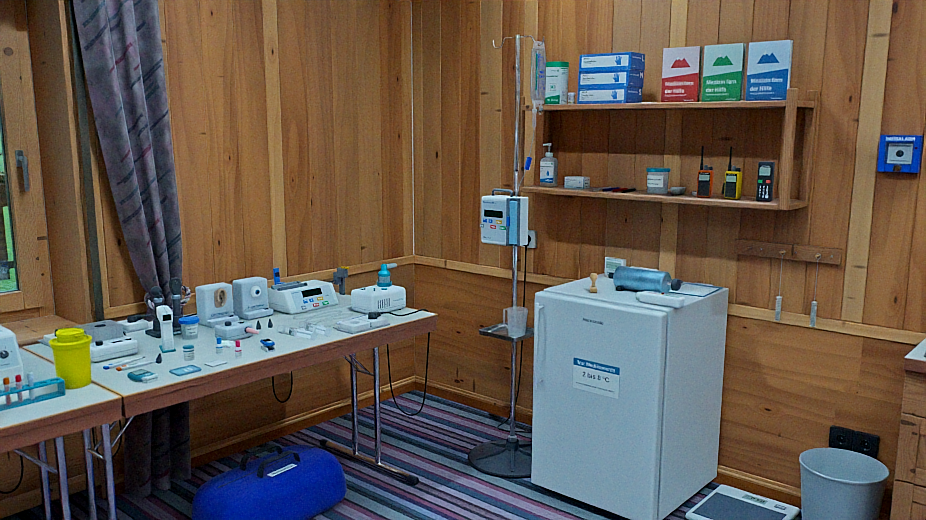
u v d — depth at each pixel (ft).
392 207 13.738
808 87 9.416
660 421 9.235
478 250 13.239
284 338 9.189
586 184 11.258
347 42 12.550
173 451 10.706
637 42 10.806
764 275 10.076
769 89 9.279
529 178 12.333
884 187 9.017
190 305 11.013
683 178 10.629
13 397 7.192
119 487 10.500
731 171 9.593
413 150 13.933
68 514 7.932
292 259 12.247
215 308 9.717
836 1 9.087
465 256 13.453
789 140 8.870
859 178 9.179
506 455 11.475
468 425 12.944
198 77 10.690
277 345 8.897
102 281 10.032
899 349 9.143
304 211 12.310
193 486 10.749
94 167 9.784
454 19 12.905
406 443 12.209
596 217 11.619
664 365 9.144
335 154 12.644
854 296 9.391
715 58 9.658
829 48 9.204
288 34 11.694
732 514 9.760
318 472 9.738
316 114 12.259
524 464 11.272
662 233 10.945
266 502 9.085
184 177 10.711
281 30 11.594
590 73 10.662
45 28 9.575
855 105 9.102
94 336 8.387
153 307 10.118
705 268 10.602
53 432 6.806
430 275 14.074
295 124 11.984
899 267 9.026
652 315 9.000
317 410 12.964
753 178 10.001
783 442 10.207
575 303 9.680
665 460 9.470
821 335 9.706
